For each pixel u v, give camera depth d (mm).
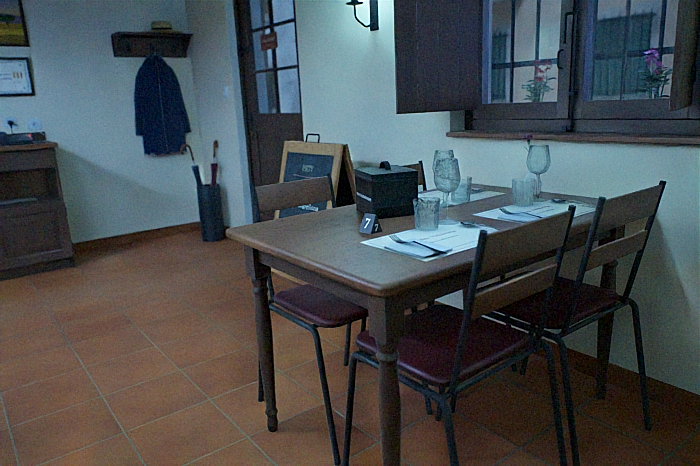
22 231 3829
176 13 4702
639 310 1999
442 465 1714
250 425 1975
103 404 2164
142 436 1940
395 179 1788
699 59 1787
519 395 2087
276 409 1917
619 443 1779
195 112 4945
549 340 2339
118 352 2622
